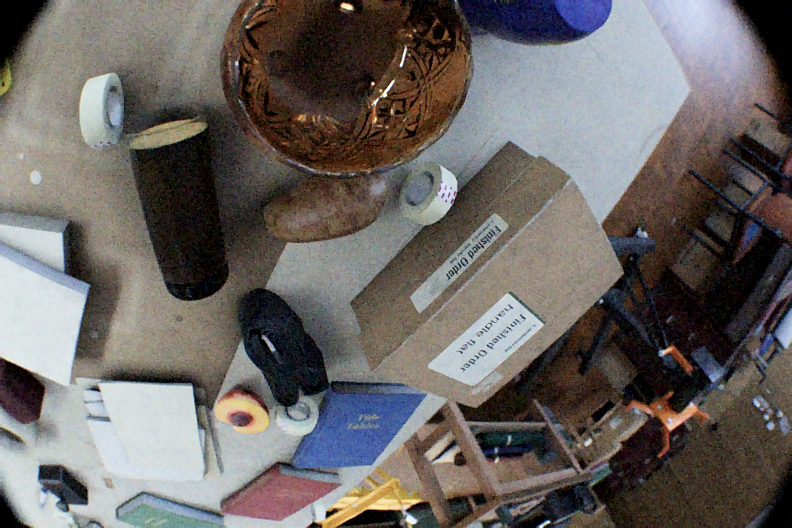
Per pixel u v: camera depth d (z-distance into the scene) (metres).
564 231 0.344
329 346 0.479
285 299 0.415
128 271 0.327
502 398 2.412
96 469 0.491
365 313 0.420
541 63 0.336
